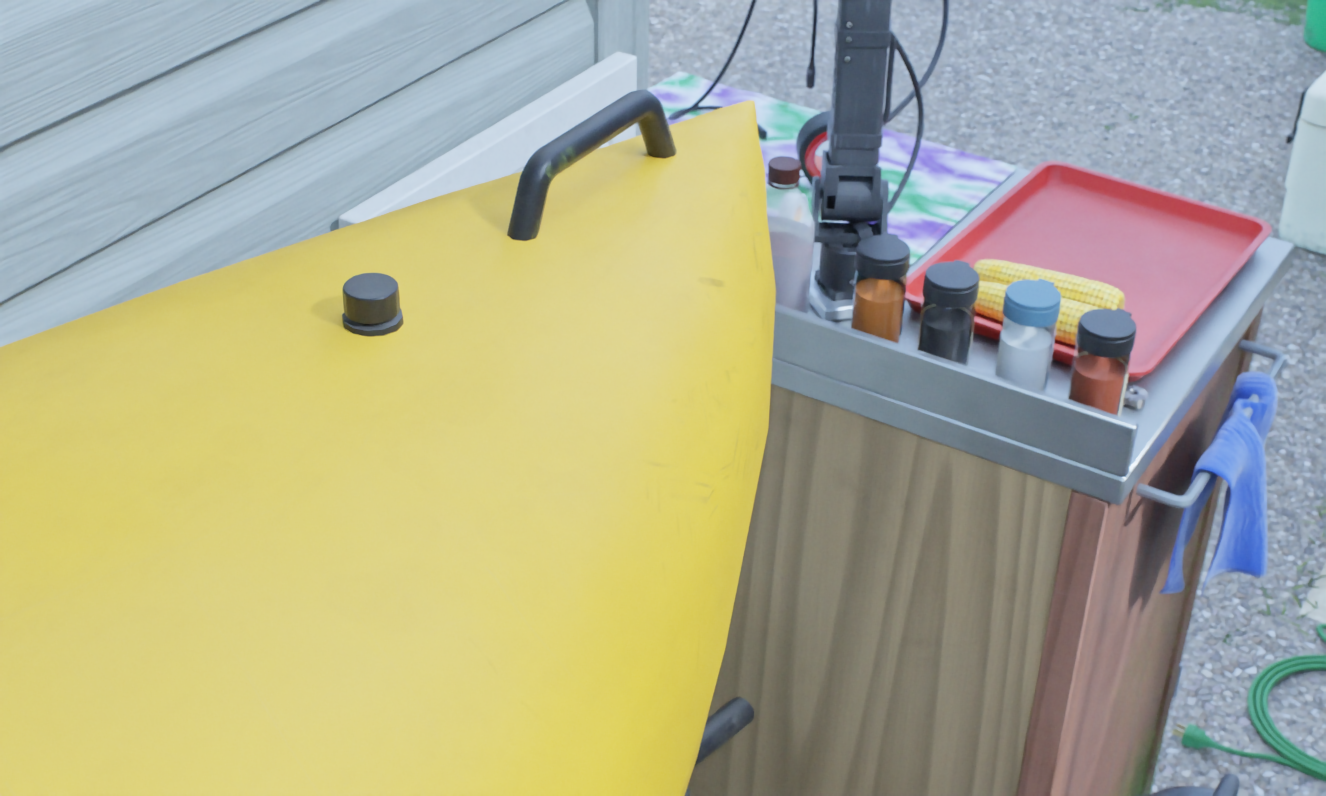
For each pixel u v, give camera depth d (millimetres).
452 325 856
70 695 625
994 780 2082
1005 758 2057
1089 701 2092
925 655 2050
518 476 778
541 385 831
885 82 1949
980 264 2072
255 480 739
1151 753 2580
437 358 829
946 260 2117
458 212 959
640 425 842
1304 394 3593
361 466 754
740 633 2191
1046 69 4861
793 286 1968
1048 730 1999
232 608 675
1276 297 3901
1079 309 1968
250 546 701
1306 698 2874
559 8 1680
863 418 1941
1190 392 1939
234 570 690
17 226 1197
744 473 906
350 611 690
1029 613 1943
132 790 602
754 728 2255
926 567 1990
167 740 622
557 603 740
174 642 655
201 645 658
